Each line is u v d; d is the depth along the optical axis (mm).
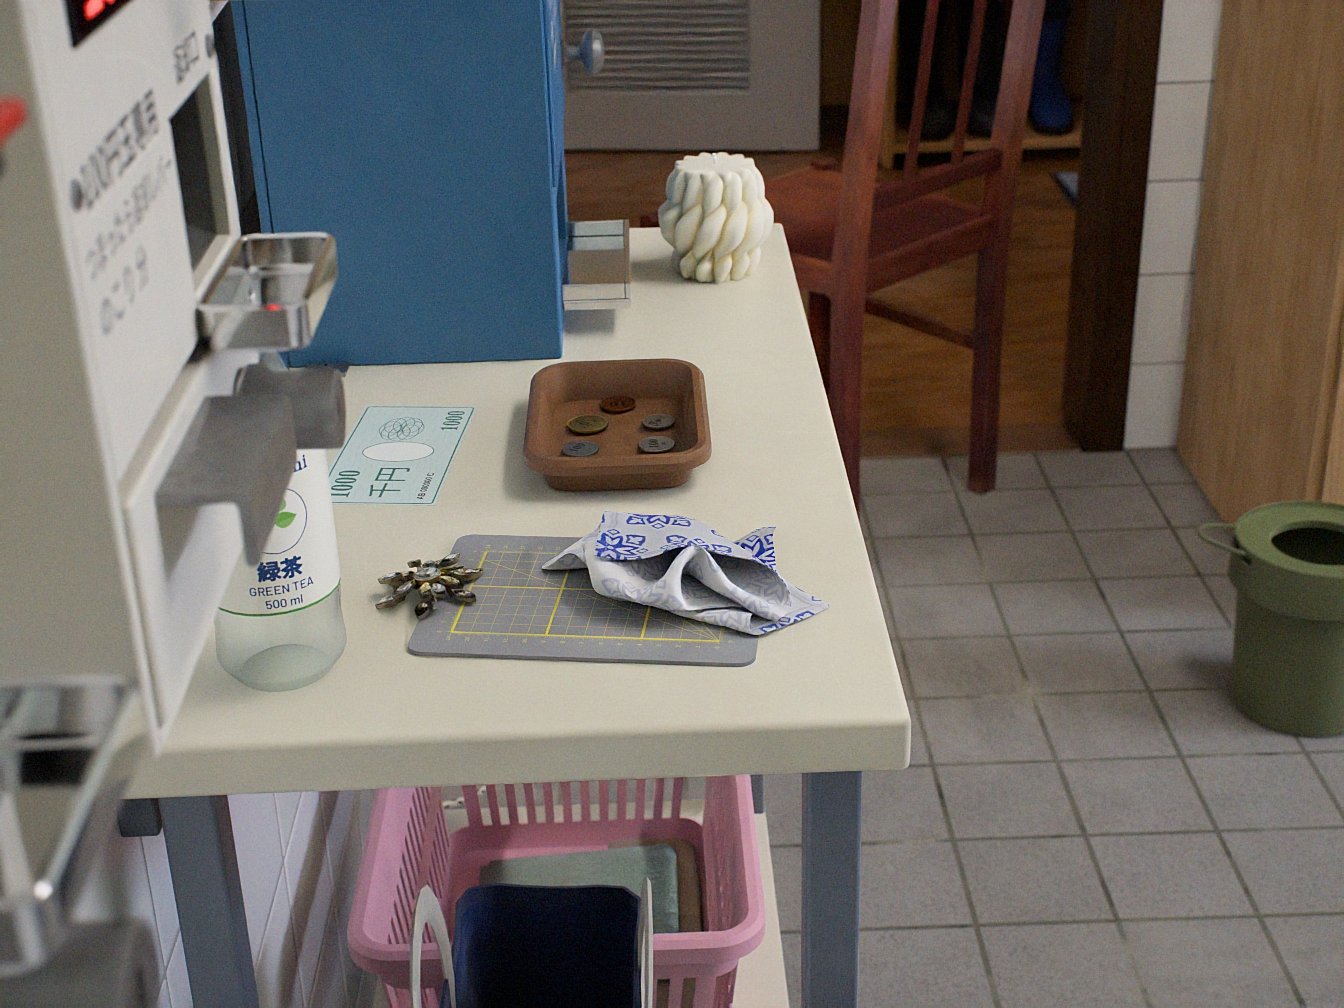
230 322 577
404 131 1247
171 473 526
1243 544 2250
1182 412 3007
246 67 1226
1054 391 3284
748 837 1438
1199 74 2789
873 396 3285
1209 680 2416
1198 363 2911
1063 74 4800
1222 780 2216
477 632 972
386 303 1299
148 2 536
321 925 1522
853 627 971
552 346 1316
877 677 926
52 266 454
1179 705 2364
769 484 1128
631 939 1293
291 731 897
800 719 894
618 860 1705
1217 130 2780
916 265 2624
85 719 382
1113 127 2814
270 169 1256
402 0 1209
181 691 544
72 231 457
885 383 3337
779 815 2175
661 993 1567
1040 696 2391
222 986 970
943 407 3233
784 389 1261
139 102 521
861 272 2527
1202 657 2467
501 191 1266
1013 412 3206
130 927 367
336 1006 1579
